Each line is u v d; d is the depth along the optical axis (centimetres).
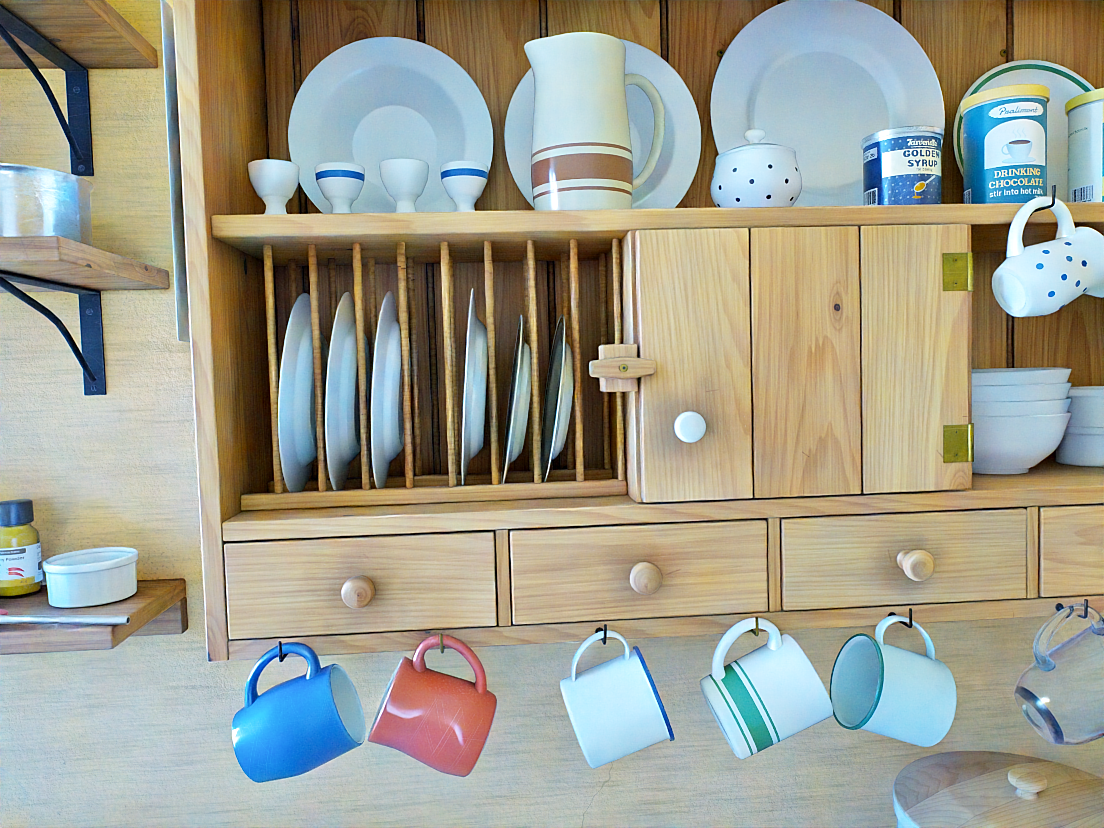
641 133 95.6
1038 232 85.4
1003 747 105.4
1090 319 101.9
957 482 78.5
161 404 95.4
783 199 81.3
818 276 76.5
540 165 79.7
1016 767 88.2
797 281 76.3
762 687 73.1
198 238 72.4
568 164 77.9
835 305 76.7
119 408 95.0
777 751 103.1
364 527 74.9
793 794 103.6
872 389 77.4
